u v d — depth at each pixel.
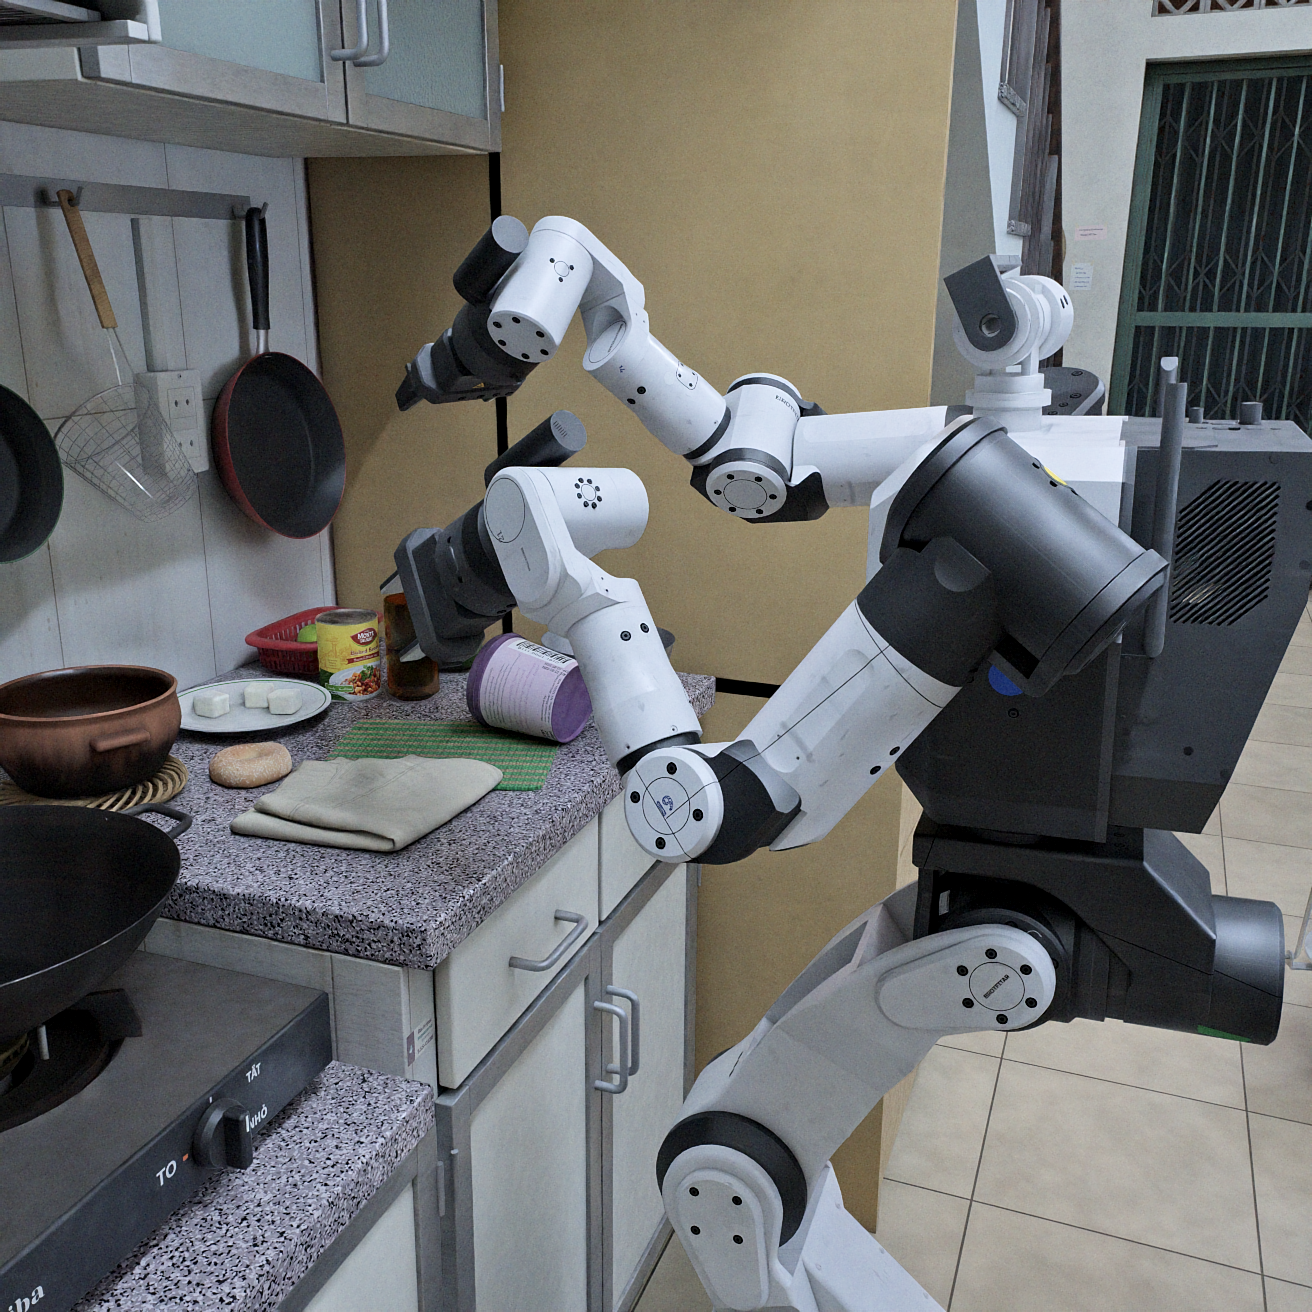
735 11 1.569
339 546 1.967
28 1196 0.855
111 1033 1.021
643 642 0.962
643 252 1.684
